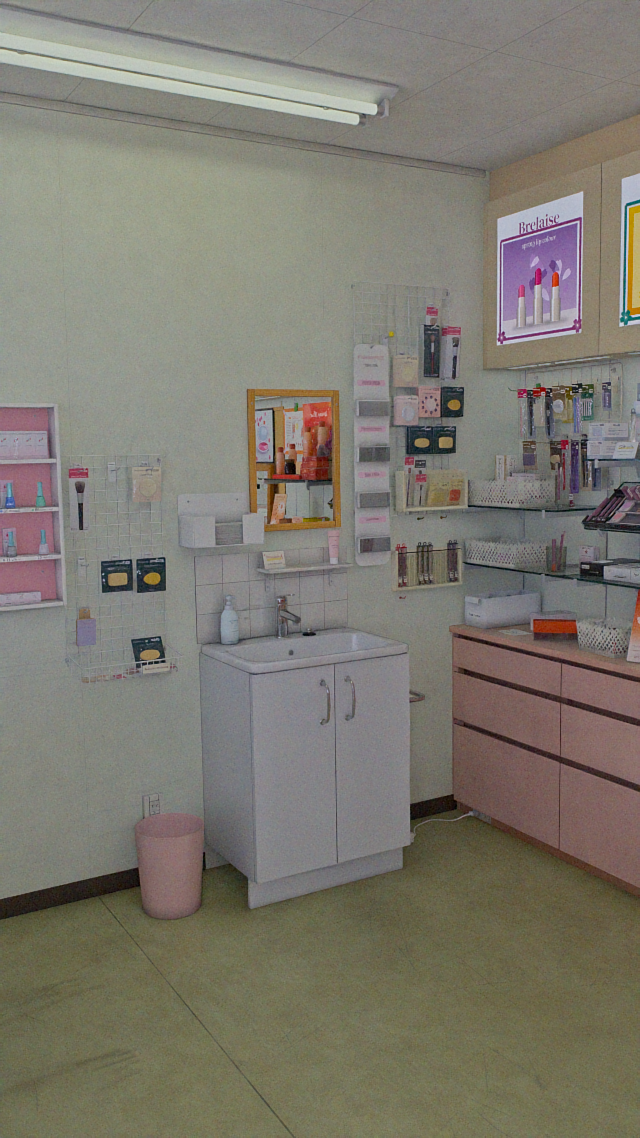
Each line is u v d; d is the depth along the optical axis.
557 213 3.472
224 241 3.285
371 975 2.743
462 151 3.538
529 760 3.566
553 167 3.507
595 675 3.254
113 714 3.241
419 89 2.923
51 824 3.170
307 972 2.765
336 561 3.534
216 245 3.272
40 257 2.993
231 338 3.329
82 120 3.019
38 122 2.955
